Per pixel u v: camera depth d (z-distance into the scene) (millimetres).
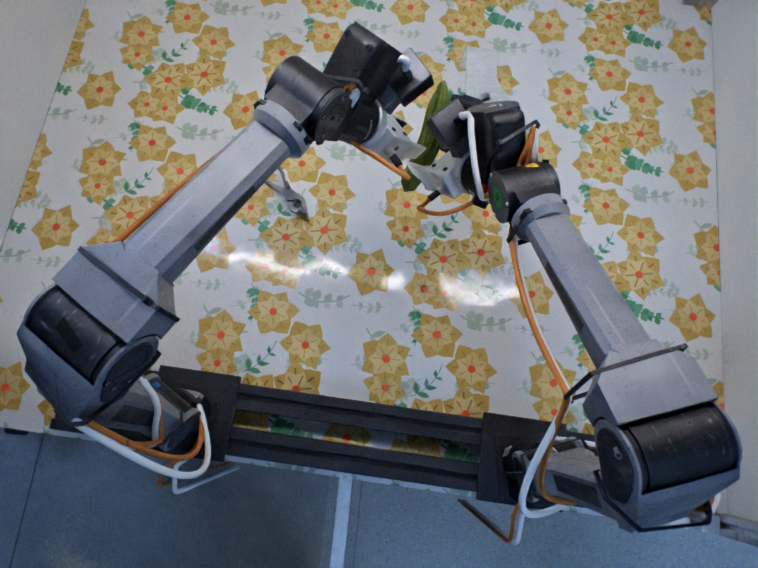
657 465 365
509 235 525
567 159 957
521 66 1006
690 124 981
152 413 568
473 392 846
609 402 384
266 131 441
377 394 842
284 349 857
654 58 1017
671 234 923
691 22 1041
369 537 1546
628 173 952
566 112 982
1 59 834
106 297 389
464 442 787
